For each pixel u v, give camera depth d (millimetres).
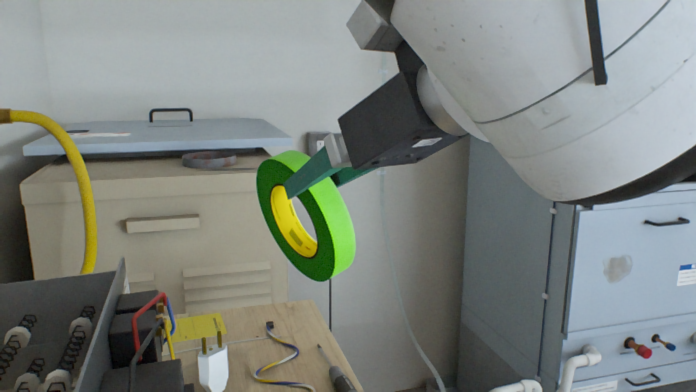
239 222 1001
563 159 200
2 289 556
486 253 1773
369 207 1891
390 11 202
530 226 1530
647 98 179
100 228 934
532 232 1522
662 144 185
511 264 1635
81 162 768
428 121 351
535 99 189
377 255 1941
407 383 2100
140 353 412
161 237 967
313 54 1719
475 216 1828
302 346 687
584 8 171
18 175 1211
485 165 1745
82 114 1571
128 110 1603
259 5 1641
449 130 355
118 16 1541
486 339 1808
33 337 575
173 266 985
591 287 1400
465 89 206
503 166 1644
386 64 1793
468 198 1867
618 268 1410
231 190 980
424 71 352
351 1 1716
